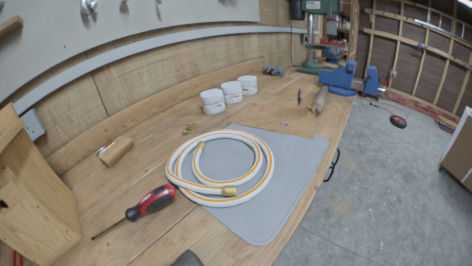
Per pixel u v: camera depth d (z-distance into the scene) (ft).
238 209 0.854
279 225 0.758
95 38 1.000
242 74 3.060
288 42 4.156
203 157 1.222
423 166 4.056
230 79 2.857
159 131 1.603
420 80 6.826
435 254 1.690
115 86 1.460
